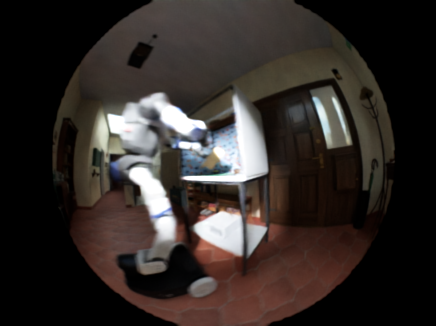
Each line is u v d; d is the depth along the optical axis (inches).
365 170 22.89
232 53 53.80
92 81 31.08
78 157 41.98
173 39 36.76
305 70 42.87
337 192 34.09
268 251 32.48
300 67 44.65
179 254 26.27
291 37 32.55
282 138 56.00
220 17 26.02
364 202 17.78
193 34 36.44
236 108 27.53
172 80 72.93
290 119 52.86
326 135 40.19
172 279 15.39
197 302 10.96
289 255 26.68
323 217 36.77
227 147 58.81
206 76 74.72
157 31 26.71
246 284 18.11
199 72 69.55
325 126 40.32
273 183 57.82
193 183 90.53
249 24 30.22
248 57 56.80
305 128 47.02
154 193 21.01
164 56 47.98
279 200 54.52
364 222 14.29
